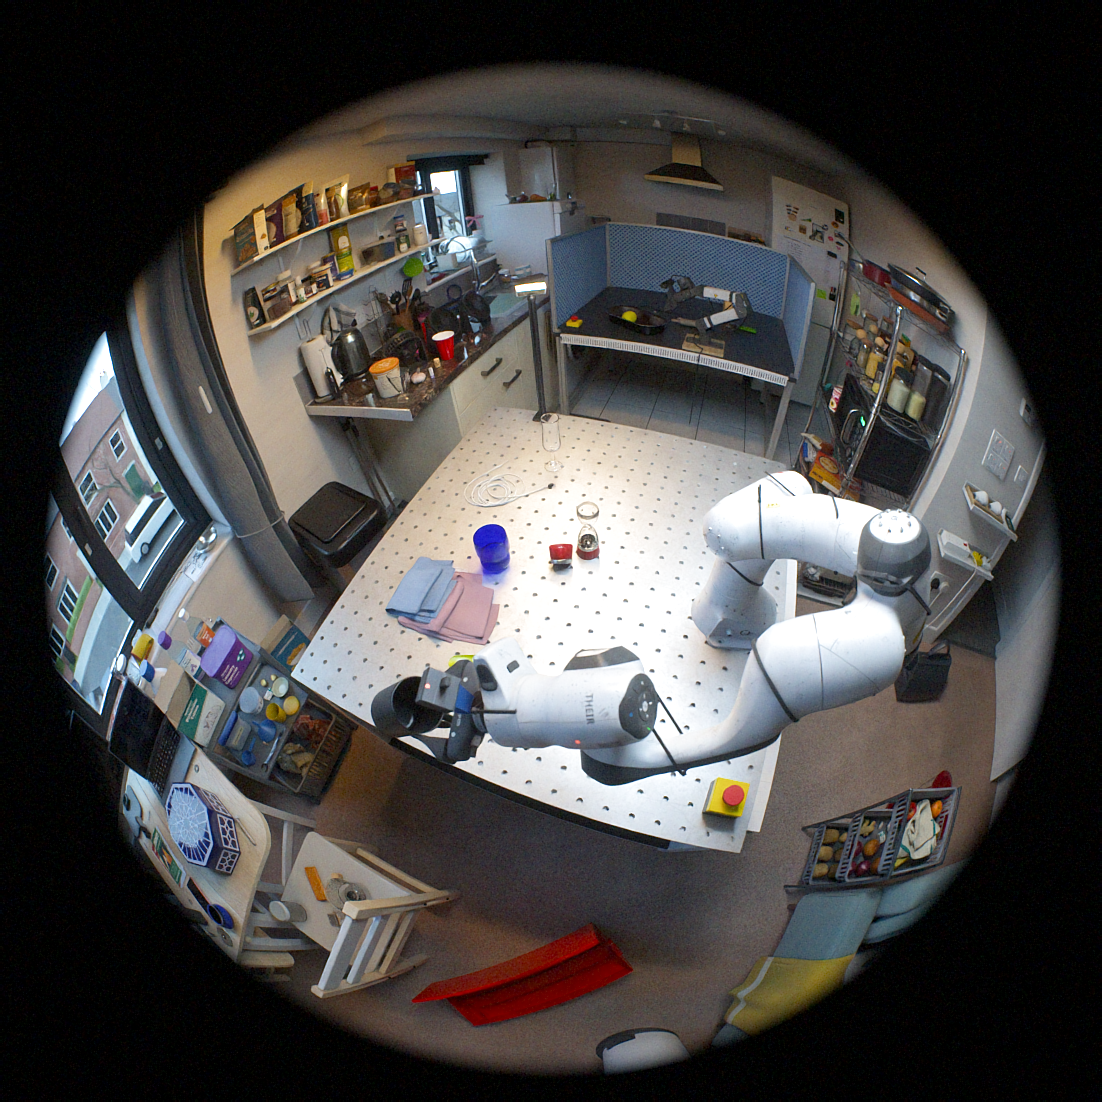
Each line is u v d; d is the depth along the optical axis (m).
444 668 0.930
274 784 1.147
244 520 1.313
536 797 0.748
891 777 1.251
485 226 2.541
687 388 3.085
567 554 1.043
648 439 1.387
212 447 1.078
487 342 1.735
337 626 1.012
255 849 0.665
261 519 1.358
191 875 0.528
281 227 0.844
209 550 1.279
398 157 1.219
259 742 1.190
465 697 0.492
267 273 1.045
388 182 1.289
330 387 1.494
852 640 0.351
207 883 0.536
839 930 0.551
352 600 1.060
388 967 0.703
